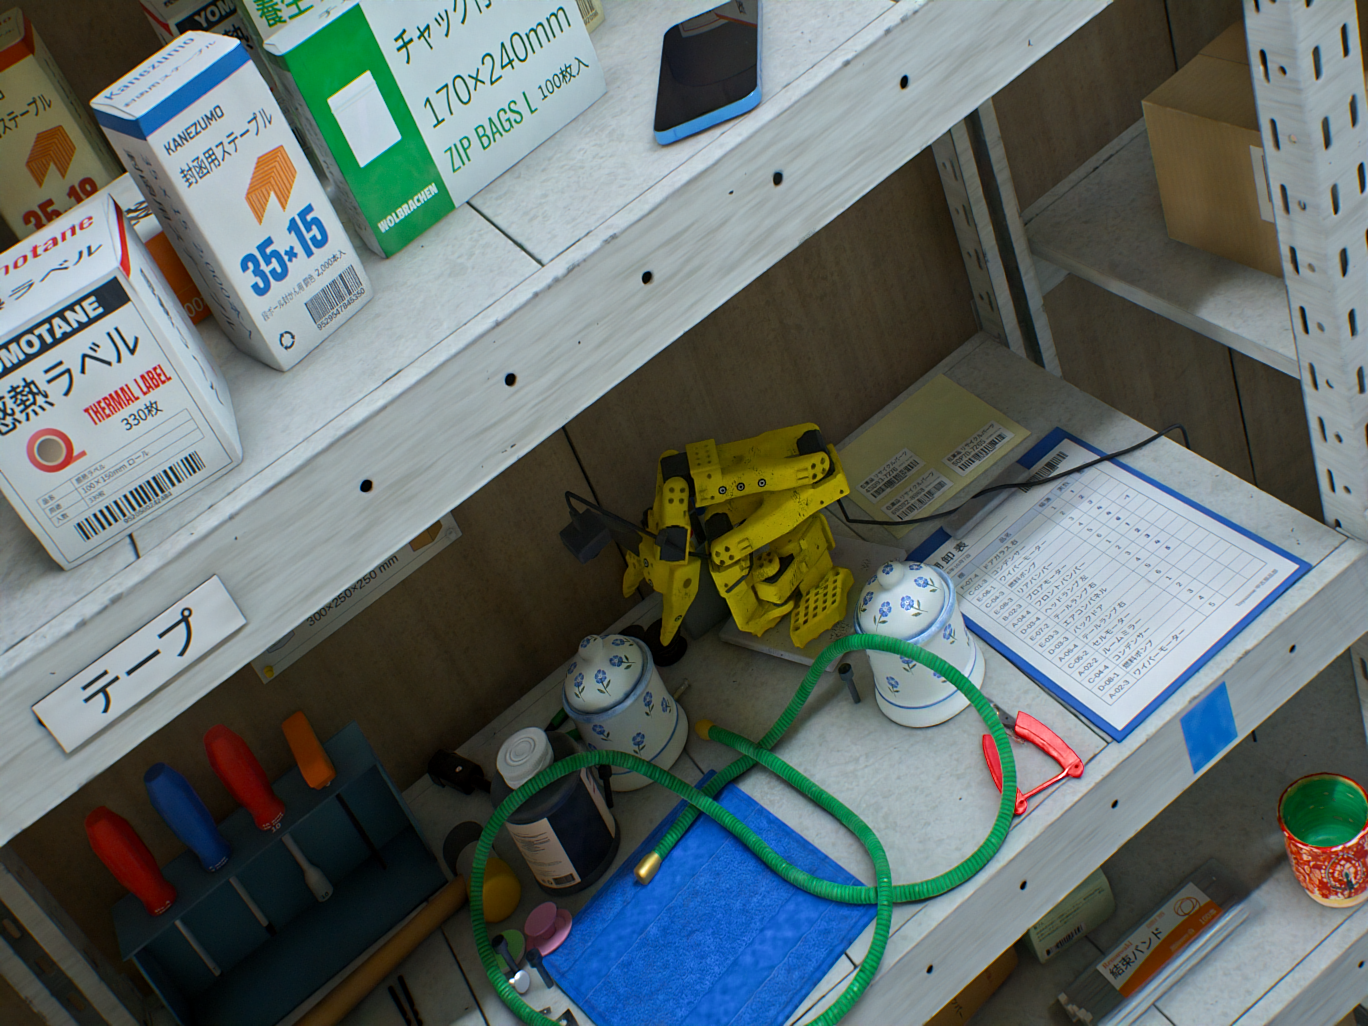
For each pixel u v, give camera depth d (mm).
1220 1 1889
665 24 1119
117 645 866
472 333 909
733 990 1293
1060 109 1830
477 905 1390
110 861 1402
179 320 932
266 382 971
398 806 1587
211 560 876
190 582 875
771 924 1324
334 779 1479
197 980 1546
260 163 930
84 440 871
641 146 995
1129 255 1639
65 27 1320
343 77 976
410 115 1005
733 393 1746
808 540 1537
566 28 1045
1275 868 1639
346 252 976
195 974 1542
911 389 1779
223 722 1589
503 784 1423
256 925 1556
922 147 1009
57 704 861
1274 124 1213
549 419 946
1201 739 1344
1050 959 1663
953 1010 1633
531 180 1026
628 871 1431
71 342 848
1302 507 2272
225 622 890
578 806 1412
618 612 1771
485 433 929
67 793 883
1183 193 1576
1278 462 2216
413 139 1011
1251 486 1465
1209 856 1677
